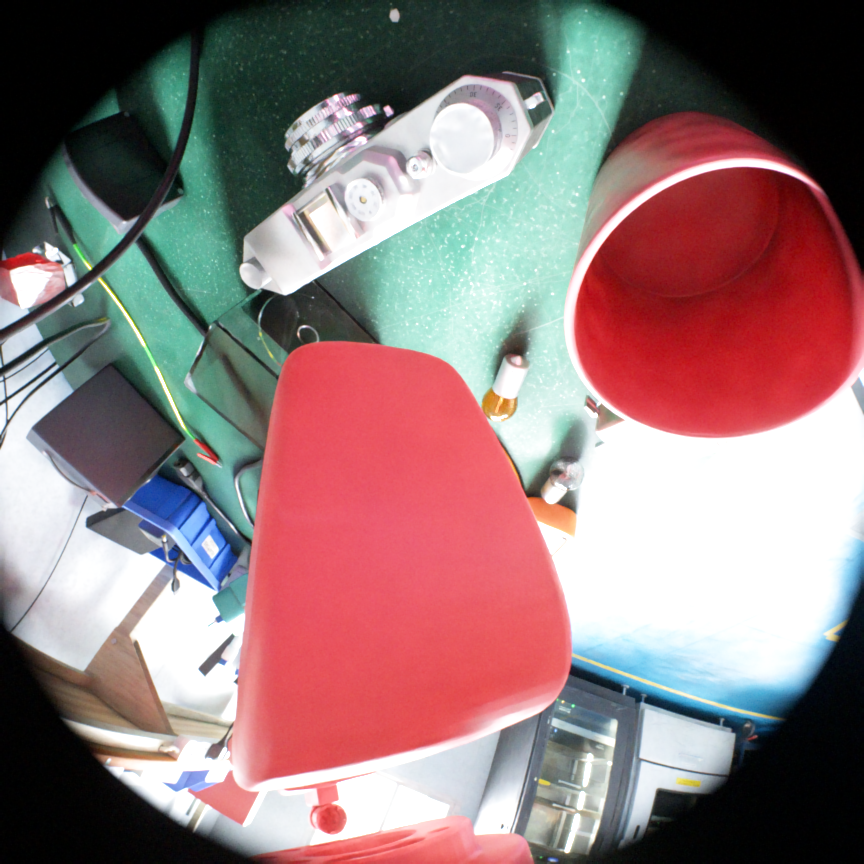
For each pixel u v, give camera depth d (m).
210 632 1.353
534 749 2.084
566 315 0.108
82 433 0.402
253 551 0.054
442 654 0.051
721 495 1.115
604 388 0.123
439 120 0.105
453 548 0.058
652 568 1.472
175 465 0.536
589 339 0.128
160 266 0.290
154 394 0.446
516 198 0.178
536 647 0.057
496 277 0.208
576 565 0.367
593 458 0.270
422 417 0.071
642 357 0.145
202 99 0.191
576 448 0.269
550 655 0.058
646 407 0.126
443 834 0.081
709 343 0.146
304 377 0.069
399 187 0.128
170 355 0.376
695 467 0.243
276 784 0.057
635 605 1.698
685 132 0.098
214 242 0.259
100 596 0.790
